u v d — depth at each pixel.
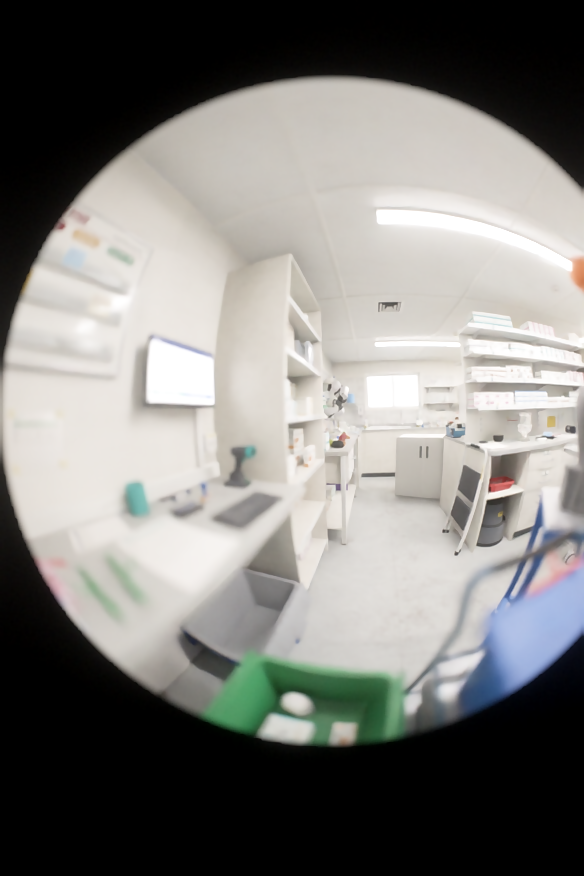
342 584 1.168
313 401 1.643
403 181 0.526
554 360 1.265
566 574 0.112
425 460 2.632
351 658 0.512
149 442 0.577
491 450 1.241
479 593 0.770
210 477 0.900
